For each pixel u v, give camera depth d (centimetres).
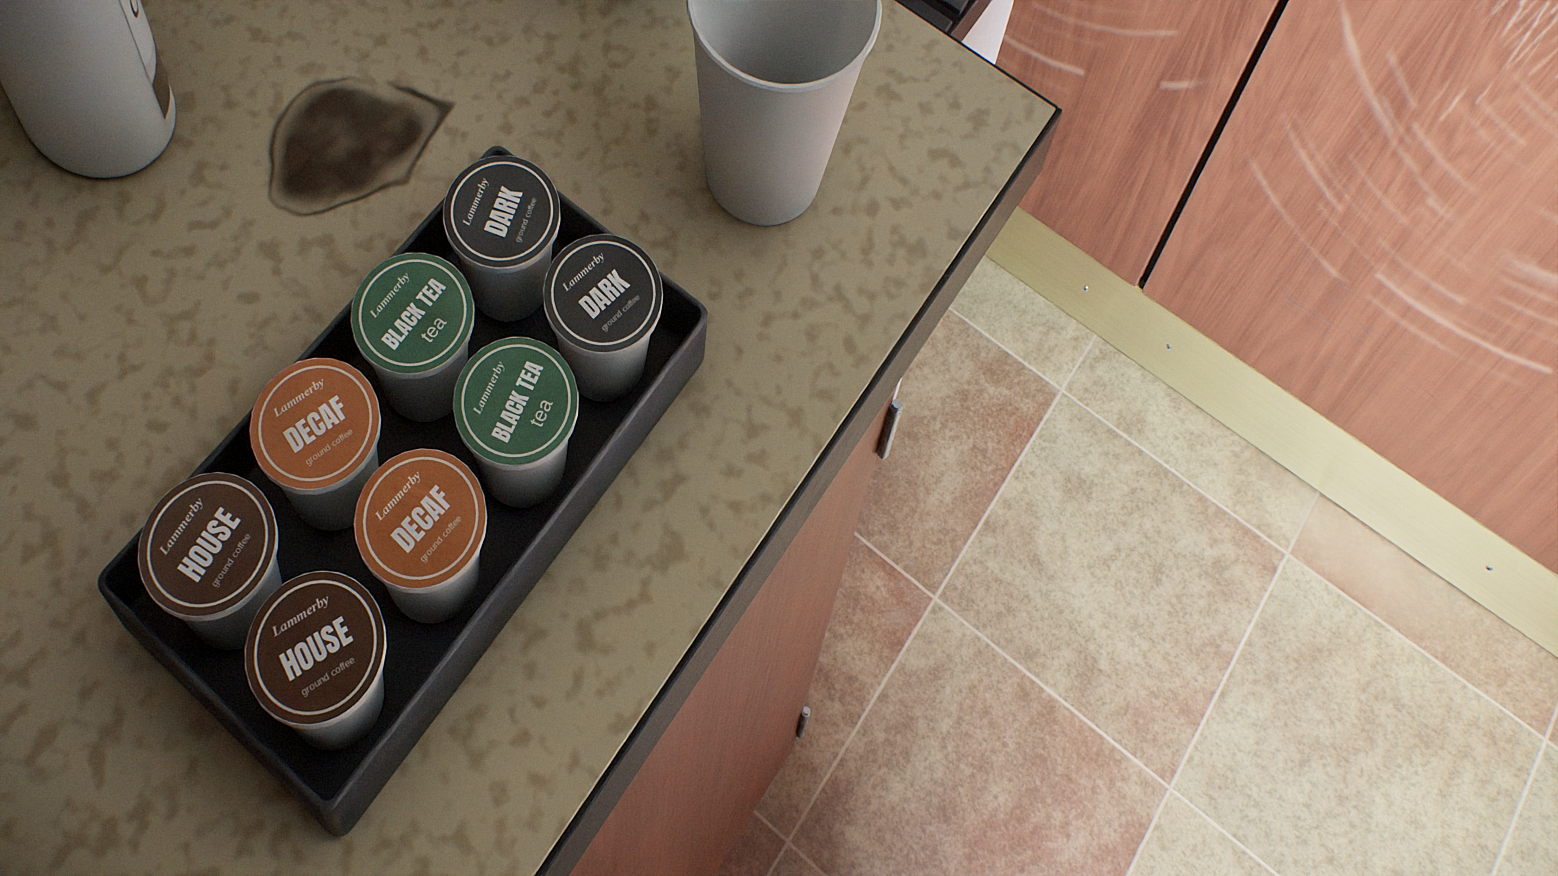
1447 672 153.1
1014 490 160.7
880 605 153.9
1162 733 148.8
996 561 156.7
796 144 57.2
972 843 143.0
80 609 53.5
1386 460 152.3
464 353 55.2
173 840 49.9
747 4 60.3
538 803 50.9
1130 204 152.5
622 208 62.6
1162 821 144.8
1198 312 155.7
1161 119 142.8
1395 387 144.4
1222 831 144.6
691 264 61.4
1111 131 148.0
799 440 57.8
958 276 63.6
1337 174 133.4
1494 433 140.1
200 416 57.3
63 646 52.9
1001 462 162.2
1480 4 115.2
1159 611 154.9
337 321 55.9
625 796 74.0
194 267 60.4
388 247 61.2
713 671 78.4
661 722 54.7
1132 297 162.1
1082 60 144.8
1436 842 145.0
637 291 54.9
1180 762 147.5
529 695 52.7
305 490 50.7
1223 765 147.6
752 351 59.6
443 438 56.9
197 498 50.3
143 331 58.9
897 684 150.0
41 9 54.3
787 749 132.3
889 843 142.7
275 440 51.5
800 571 87.6
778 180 59.3
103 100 58.5
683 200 62.9
